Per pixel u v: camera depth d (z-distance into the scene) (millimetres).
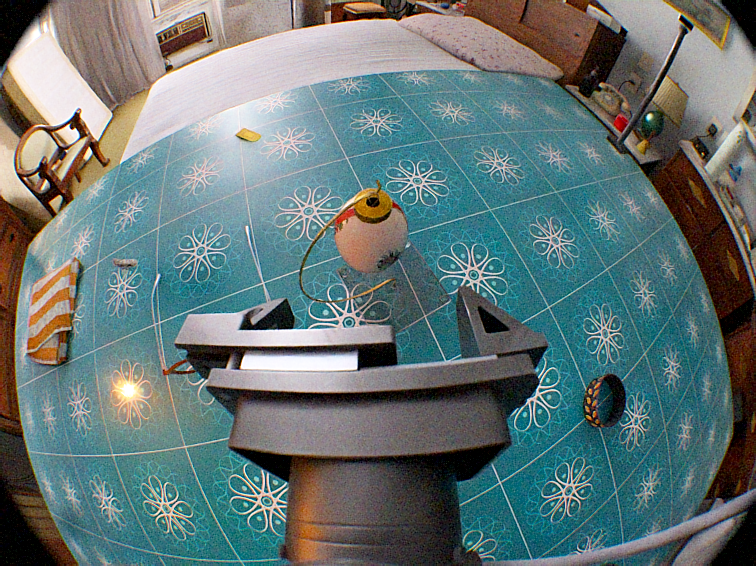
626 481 209
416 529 51
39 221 861
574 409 261
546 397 268
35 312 204
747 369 293
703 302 345
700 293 354
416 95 483
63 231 310
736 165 368
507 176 402
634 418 250
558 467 231
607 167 465
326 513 54
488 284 321
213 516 184
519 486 224
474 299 136
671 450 216
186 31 1697
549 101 558
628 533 160
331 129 419
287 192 358
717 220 466
